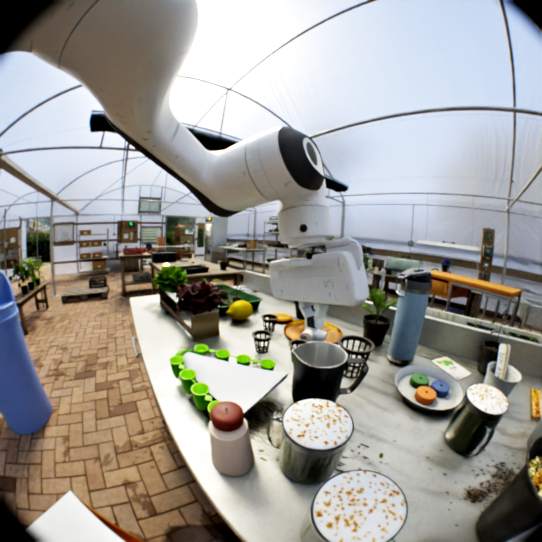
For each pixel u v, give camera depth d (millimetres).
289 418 206
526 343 301
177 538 315
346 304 260
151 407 1102
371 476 121
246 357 424
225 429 182
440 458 180
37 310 1929
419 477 160
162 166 199
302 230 286
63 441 517
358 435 265
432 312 1204
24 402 432
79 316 2182
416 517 100
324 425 191
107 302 2945
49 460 336
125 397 1111
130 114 109
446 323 511
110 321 2269
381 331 569
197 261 2932
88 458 522
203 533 379
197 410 305
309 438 175
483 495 79
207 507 524
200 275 1885
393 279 2602
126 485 489
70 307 2399
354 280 249
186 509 484
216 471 192
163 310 767
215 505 141
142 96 96
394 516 74
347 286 255
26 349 597
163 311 756
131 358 1605
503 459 114
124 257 3283
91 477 423
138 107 105
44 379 872
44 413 564
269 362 418
